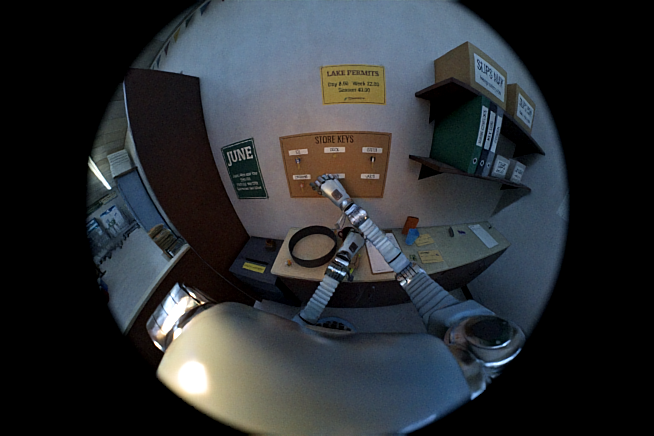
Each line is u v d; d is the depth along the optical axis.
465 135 0.244
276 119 0.481
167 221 1.403
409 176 0.575
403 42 0.205
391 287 0.552
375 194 0.638
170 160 0.303
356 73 0.341
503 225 0.452
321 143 0.520
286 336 0.052
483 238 0.502
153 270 0.824
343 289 0.580
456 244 0.549
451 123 0.293
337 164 0.570
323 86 0.388
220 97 0.388
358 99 0.409
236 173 0.652
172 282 0.266
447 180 0.544
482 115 0.152
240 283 0.788
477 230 0.585
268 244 0.822
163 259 1.119
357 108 0.432
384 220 0.757
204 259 0.510
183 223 0.401
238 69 0.312
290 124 0.494
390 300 0.736
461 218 0.681
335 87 0.387
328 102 0.429
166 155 0.275
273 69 0.336
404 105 0.388
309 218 0.803
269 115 0.469
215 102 0.400
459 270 0.473
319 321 0.742
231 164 0.618
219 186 0.673
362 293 0.623
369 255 0.608
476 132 0.194
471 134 0.216
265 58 0.297
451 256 0.490
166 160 0.281
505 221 0.434
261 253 0.821
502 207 0.474
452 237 0.607
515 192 0.330
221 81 0.334
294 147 0.539
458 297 0.738
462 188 0.549
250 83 0.368
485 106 0.131
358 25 0.189
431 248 0.577
